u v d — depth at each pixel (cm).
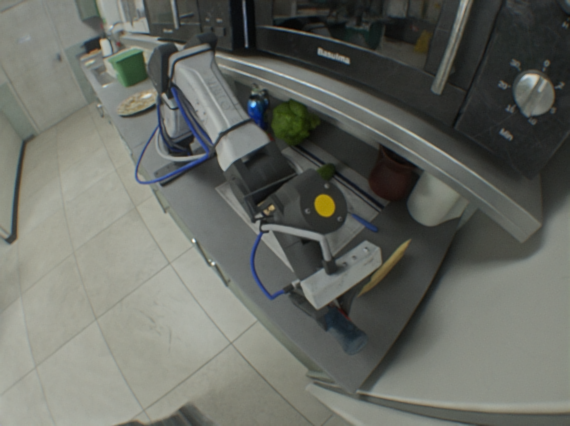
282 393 100.2
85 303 123.0
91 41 217.8
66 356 99.0
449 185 22.9
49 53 217.9
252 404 96.2
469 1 10.9
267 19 31.2
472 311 25.1
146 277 138.6
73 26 220.9
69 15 205.7
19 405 70.1
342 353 38.0
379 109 26.3
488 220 41.2
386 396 28.6
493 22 12.4
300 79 31.2
